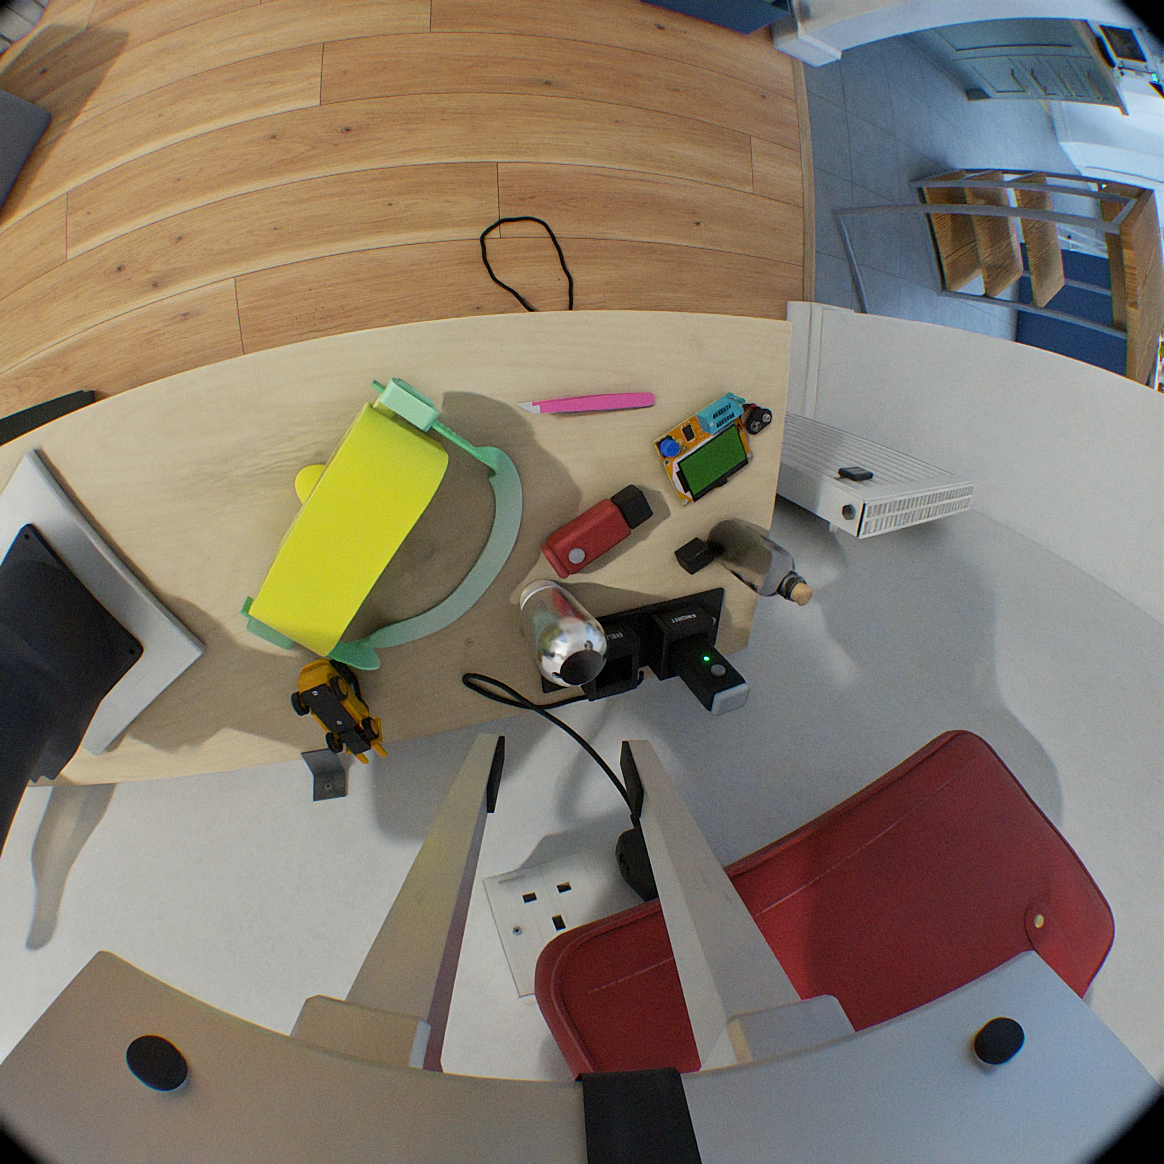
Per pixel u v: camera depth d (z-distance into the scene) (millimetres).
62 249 529
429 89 700
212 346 829
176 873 258
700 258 1103
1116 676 359
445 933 64
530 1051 185
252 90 550
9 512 175
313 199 758
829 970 122
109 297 658
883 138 1015
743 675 471
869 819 180
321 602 222
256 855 291
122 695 262
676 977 135
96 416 192
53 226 482
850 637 510
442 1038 52
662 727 419
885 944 124
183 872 261
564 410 288
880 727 387
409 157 780
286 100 600
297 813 332
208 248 718
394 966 55
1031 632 472
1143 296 419
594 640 289
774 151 984
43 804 267
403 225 859
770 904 154
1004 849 145
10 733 131
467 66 689
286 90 585
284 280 826
